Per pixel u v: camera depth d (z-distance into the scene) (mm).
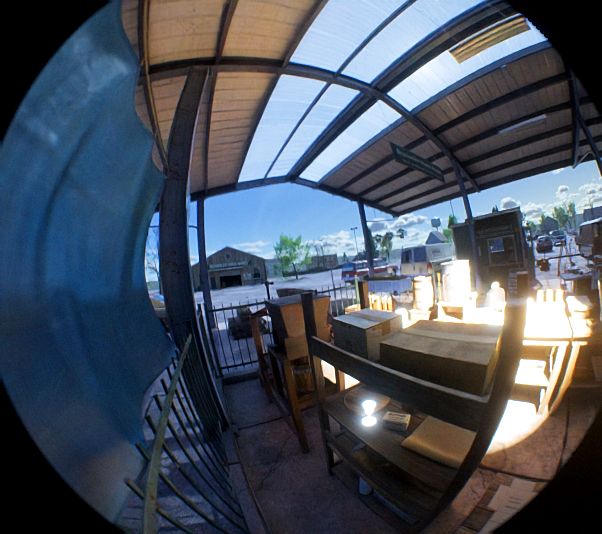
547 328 695
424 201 8942
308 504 623
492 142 3647
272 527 402
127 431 287
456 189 7084
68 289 321
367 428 664
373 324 729
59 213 284
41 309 177
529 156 3175
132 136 639
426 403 361
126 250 934
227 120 3358
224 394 2142
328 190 8710
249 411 1866
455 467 275
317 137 5392
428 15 943
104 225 630
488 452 539
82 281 456
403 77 2669
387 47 1990
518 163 3698
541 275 4012
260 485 803
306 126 4627
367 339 698
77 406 166
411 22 1227
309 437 1400
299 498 684
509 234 3847
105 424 219
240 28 1255
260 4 909
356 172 7352
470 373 322
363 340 708
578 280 1462
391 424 618
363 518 436
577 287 1447
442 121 3752
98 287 592
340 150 6070
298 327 1343
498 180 5249
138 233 1104
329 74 2669
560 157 2145
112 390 392
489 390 307
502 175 4915
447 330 551
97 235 582
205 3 620
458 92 2593
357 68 2624
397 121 4218
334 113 4256
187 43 1156
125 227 865
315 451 1200
